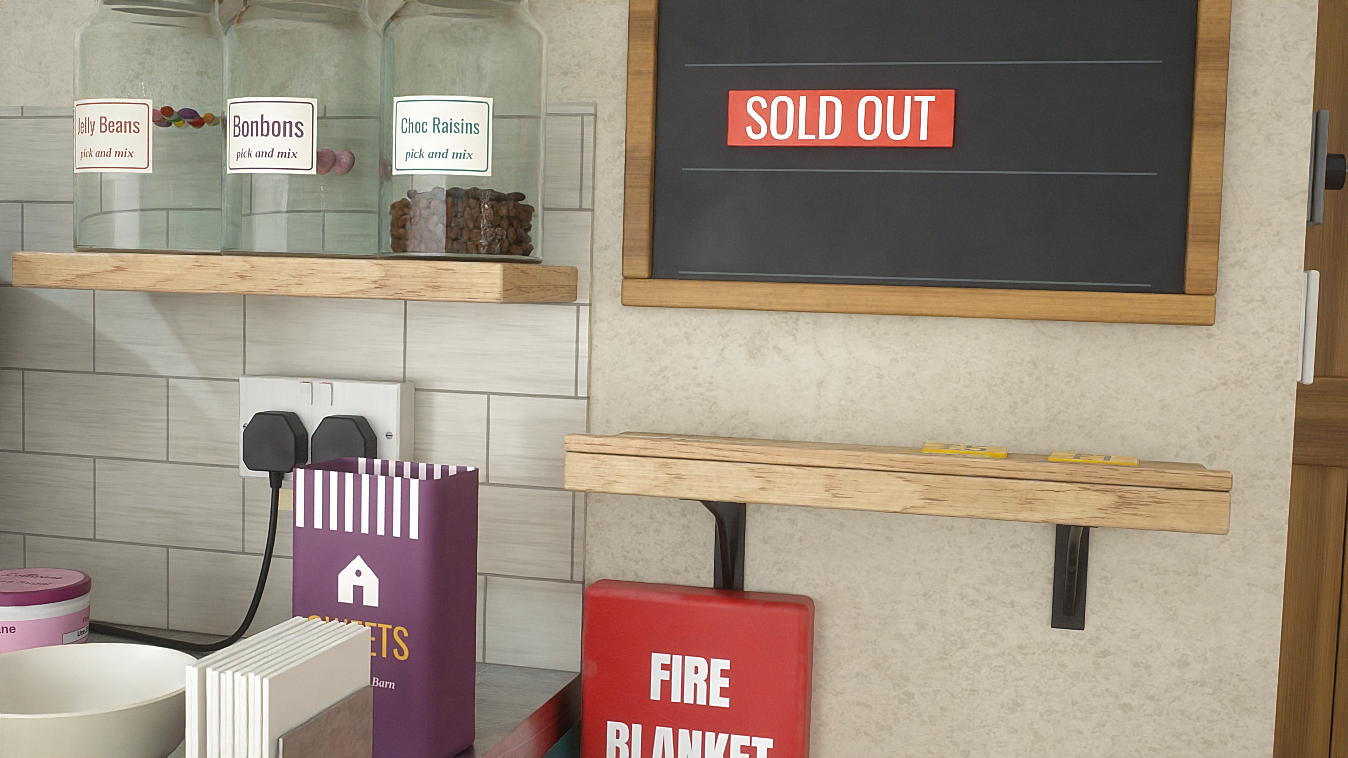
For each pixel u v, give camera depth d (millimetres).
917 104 1025
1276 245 988
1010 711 1055
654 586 1097
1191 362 1007
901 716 1076
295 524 917
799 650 1051
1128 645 1031
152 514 1221
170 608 1223
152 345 1210
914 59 1030
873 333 1063
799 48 1050
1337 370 2006
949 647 1064
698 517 1106
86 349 1227
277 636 766
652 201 1084
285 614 1195
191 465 1208
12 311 1244
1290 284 987
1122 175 999
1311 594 2035
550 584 1132
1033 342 1034
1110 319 998
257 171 1017
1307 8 972
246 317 1186
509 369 1129
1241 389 1000
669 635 1075
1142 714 1031
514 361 1128
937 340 1051
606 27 1099
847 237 1051
